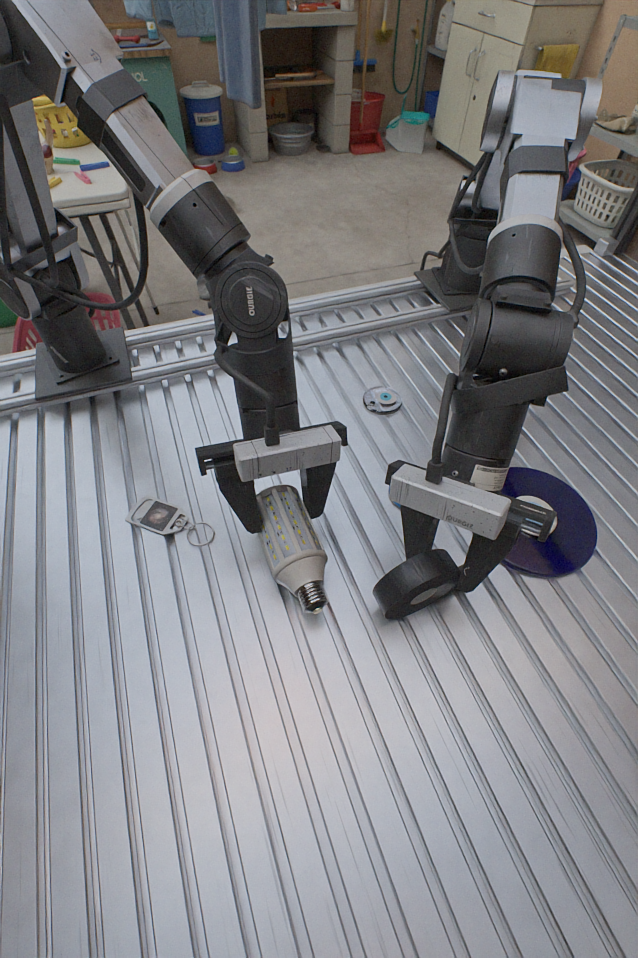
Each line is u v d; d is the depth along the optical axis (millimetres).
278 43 3089
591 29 2452
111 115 307
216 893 325
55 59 288
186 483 563
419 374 677
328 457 390
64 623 442
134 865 335
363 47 3259
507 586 473
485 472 366
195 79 3094
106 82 305
